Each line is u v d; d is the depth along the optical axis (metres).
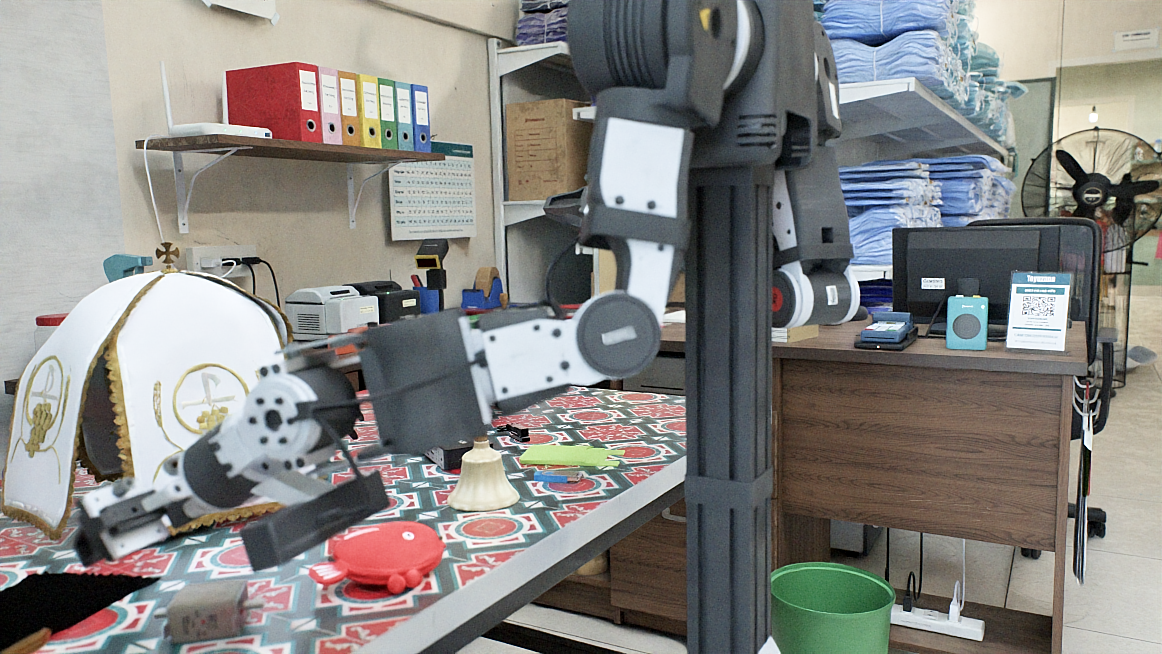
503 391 0.576
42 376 0.942
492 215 3.159
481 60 3.063
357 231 2.566
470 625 0.805
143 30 1.962
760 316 0.769
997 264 2.026
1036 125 6.401
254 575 0.813
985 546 2.755
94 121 1.873
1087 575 2.531
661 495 1.148
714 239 0.754
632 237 0.588
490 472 0.989
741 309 0.750
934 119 3.339
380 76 2.624
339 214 2.500
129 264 1.553
